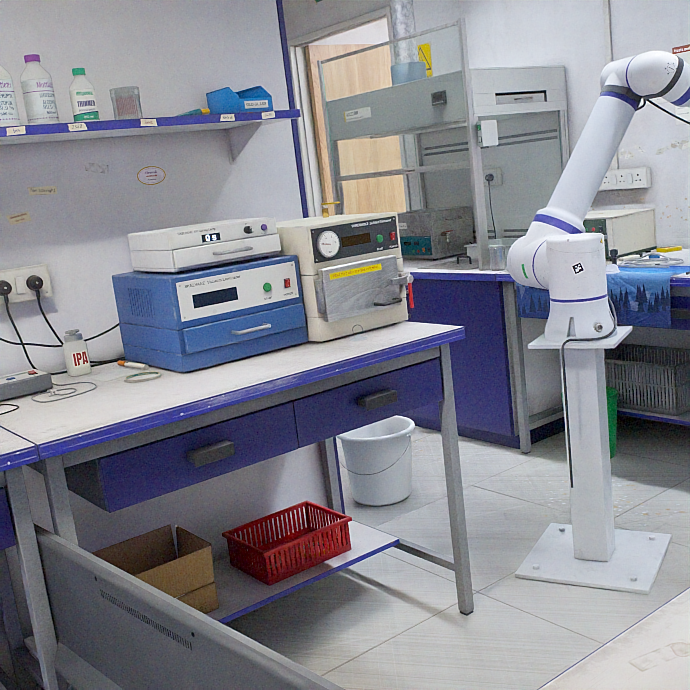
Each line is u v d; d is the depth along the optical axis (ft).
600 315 7.911
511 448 12.148
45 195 7.183
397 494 10.578
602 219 11.159
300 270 7.235
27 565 5.325
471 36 13.764
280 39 8.434
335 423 6.709
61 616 5.364
